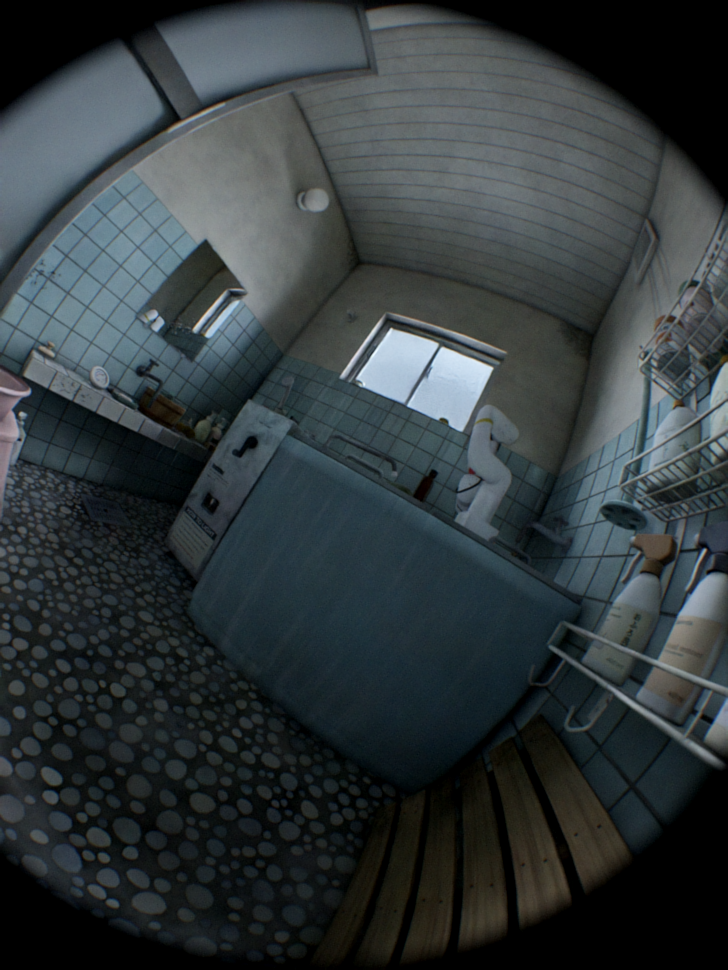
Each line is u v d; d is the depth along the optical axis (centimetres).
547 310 121.0
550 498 102.8
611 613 24.1
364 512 63.6
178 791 23.9
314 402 159.8
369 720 50.4
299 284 153.7
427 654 51.0
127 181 50.6
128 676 40.8
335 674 56.1
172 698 43.3
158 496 141.5
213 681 55.5
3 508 47.9
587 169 30.8
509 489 113.3
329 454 70.3
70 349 76.9
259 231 110.7
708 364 16.9
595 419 80.9
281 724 52.6
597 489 61.5
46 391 70.5
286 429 89.2
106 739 25.1
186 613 74.6
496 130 40.7
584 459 80.2
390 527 60.8
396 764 44.7
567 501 82.2
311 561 65.0
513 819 14.0
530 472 111.2
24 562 42.5
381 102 49.2
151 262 83.2
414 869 13.4
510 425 82.3
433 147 66.5
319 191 102.5
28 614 33.6
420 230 125.9
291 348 177.8
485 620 48.9
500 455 118.2
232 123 55.2
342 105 56.5
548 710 31.9
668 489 21.7
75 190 16.8
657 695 8.9
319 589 62.6
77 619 43.6
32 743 14.4
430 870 12.0
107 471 109.2
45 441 78.0
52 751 16.0
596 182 33.3
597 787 9.6
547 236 78.8
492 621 48.3
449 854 13.7
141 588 70.6
